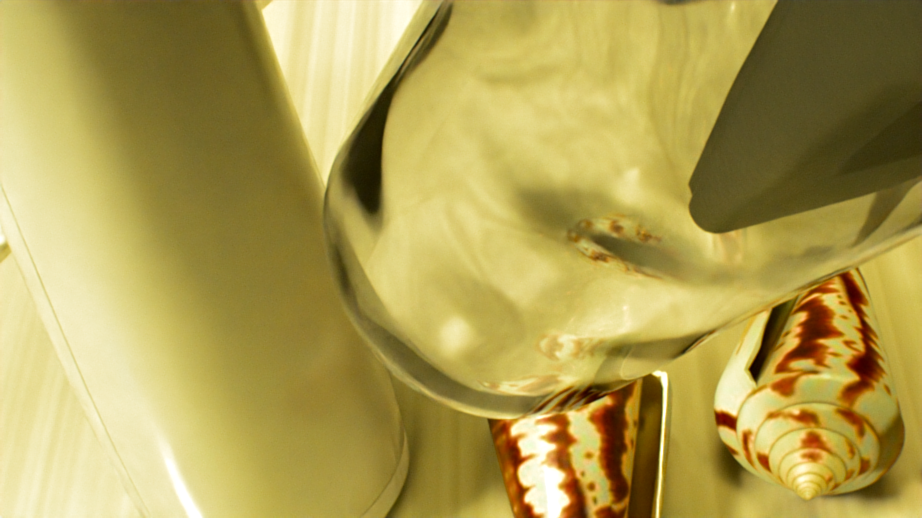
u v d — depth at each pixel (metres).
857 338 0.197
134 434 0.173
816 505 0.205
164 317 0.153
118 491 0.221
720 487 0.209
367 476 0.198
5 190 0.147
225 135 0.143
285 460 0.179
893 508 0.203
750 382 0.194
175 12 0.129
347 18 0.296
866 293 0.214
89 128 0.132
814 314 0.204
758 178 0.062
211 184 0.145
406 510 0.213
